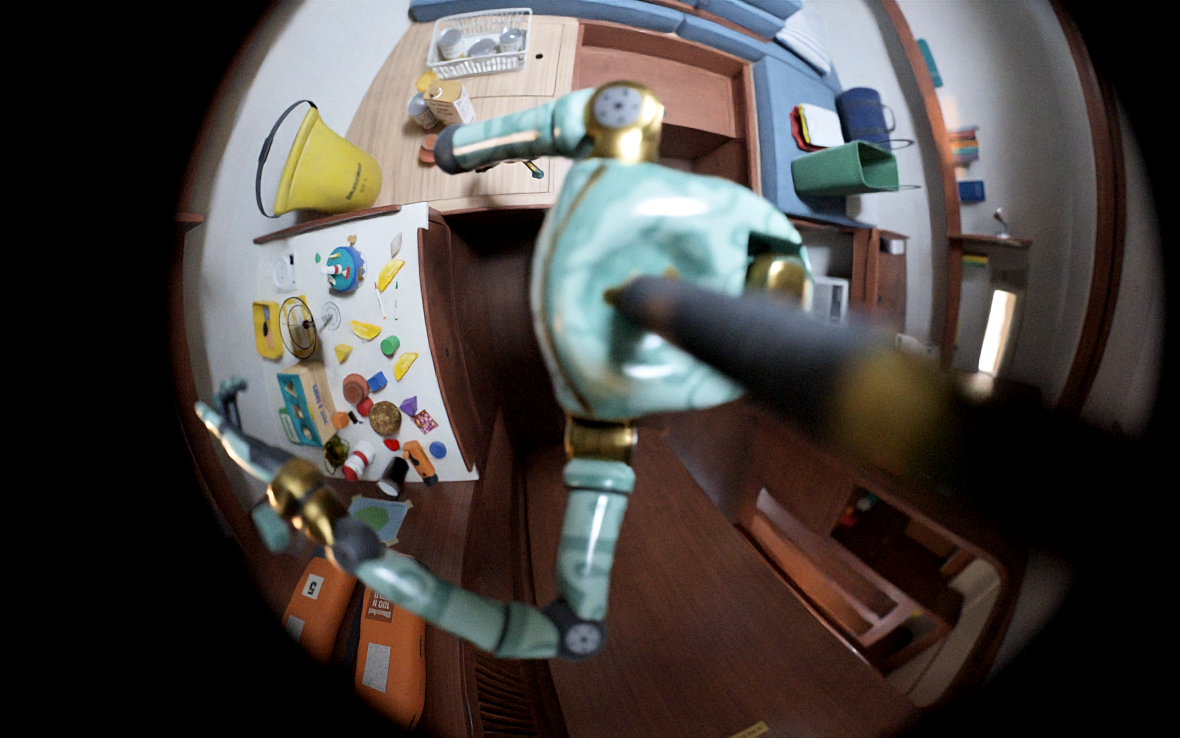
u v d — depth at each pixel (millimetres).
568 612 154
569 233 217
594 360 228
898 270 1230
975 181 720
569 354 229
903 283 1282
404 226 463
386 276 450
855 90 868
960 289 928
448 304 664
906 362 51
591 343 228
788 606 511
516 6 510
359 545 85
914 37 567
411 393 517
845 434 58
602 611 167
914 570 824
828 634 375
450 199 633
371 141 474
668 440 1743
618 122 234
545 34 616
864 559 1054
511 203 710
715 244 247
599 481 255
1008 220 702
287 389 270
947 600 512
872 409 52
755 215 263
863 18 750
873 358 58
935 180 958
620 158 233
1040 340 656
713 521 920
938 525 643
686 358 140
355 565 72
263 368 269
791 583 1503
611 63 845
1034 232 597
